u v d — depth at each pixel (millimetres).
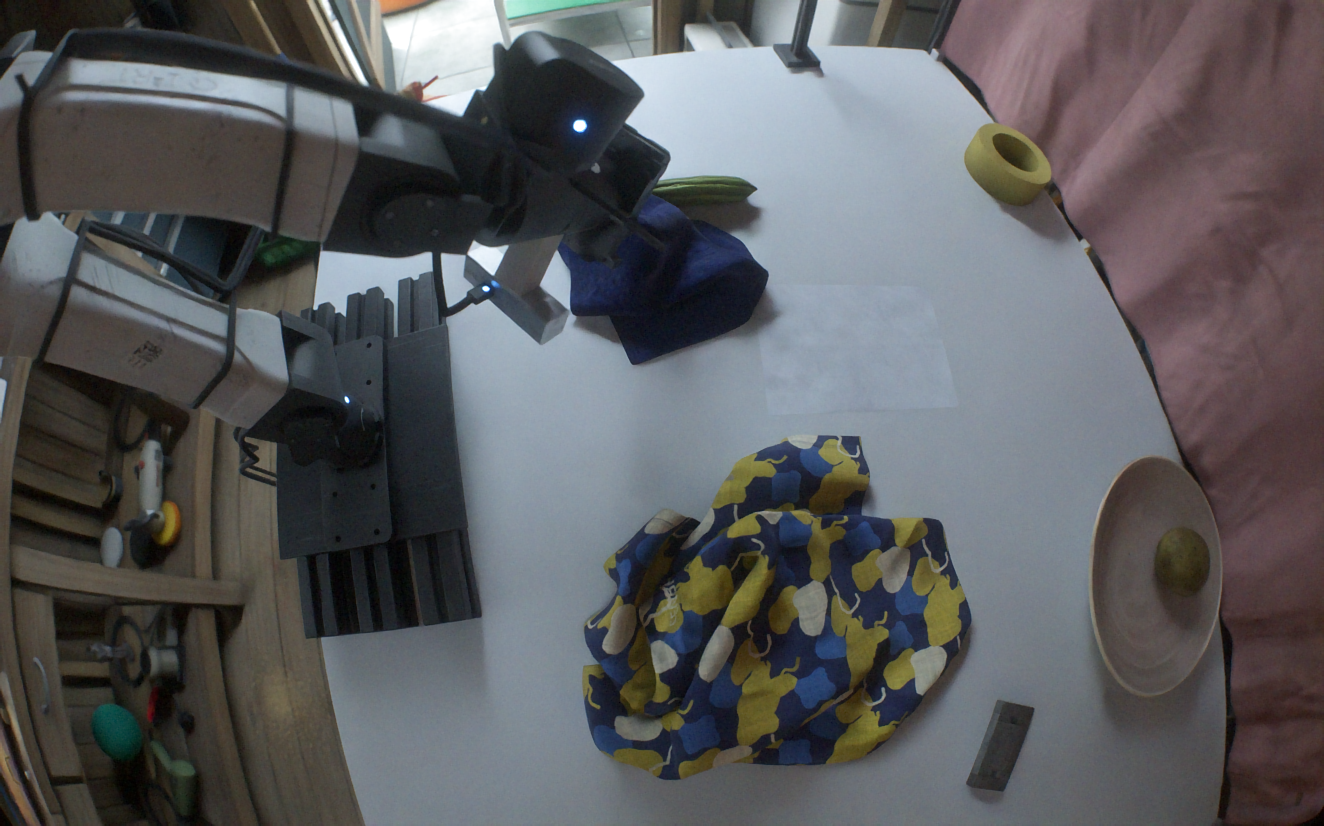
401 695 373
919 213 567
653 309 492
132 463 1061
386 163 180
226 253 1609
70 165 88
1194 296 409
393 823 325
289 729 1020
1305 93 139
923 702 373
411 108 123
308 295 1518
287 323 281
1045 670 375
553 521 434
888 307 514
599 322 505
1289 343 267
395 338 447
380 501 382
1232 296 351
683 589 376
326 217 185
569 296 516
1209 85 277
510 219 258
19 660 318
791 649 365
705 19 1406
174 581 885
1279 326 279
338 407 304
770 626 373
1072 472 448
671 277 500
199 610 954
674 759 325
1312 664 187
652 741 340
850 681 350
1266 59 177
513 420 467
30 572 435
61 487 855
